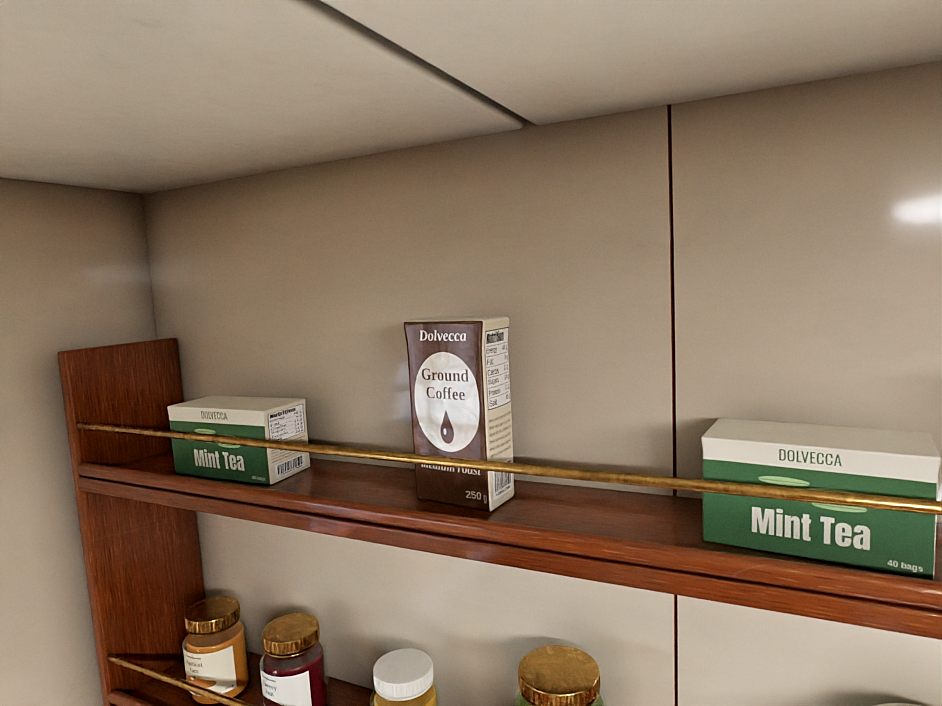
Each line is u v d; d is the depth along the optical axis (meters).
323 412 0.712
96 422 0.707
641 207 0.526
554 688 0.512
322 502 0.532
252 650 0.822
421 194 0.619
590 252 0.551
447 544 0.478
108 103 0.427
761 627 0.526
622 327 0.547
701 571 0.394
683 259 0.516
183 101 0.432
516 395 0.601
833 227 0.465
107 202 0.765
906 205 0.443
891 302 0.454
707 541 0.446
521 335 0.591
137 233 0.801
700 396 0.524
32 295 0.688
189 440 0.666
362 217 0.654
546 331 0.579
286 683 0.652
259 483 0.633
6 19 0.293
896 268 0.450
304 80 0.404
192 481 0.606
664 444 0.543
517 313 0.589
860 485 0.388
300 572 0.762
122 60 0.352
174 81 0.391
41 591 0.698
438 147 0.604
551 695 0.506
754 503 0.424
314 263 0.691
